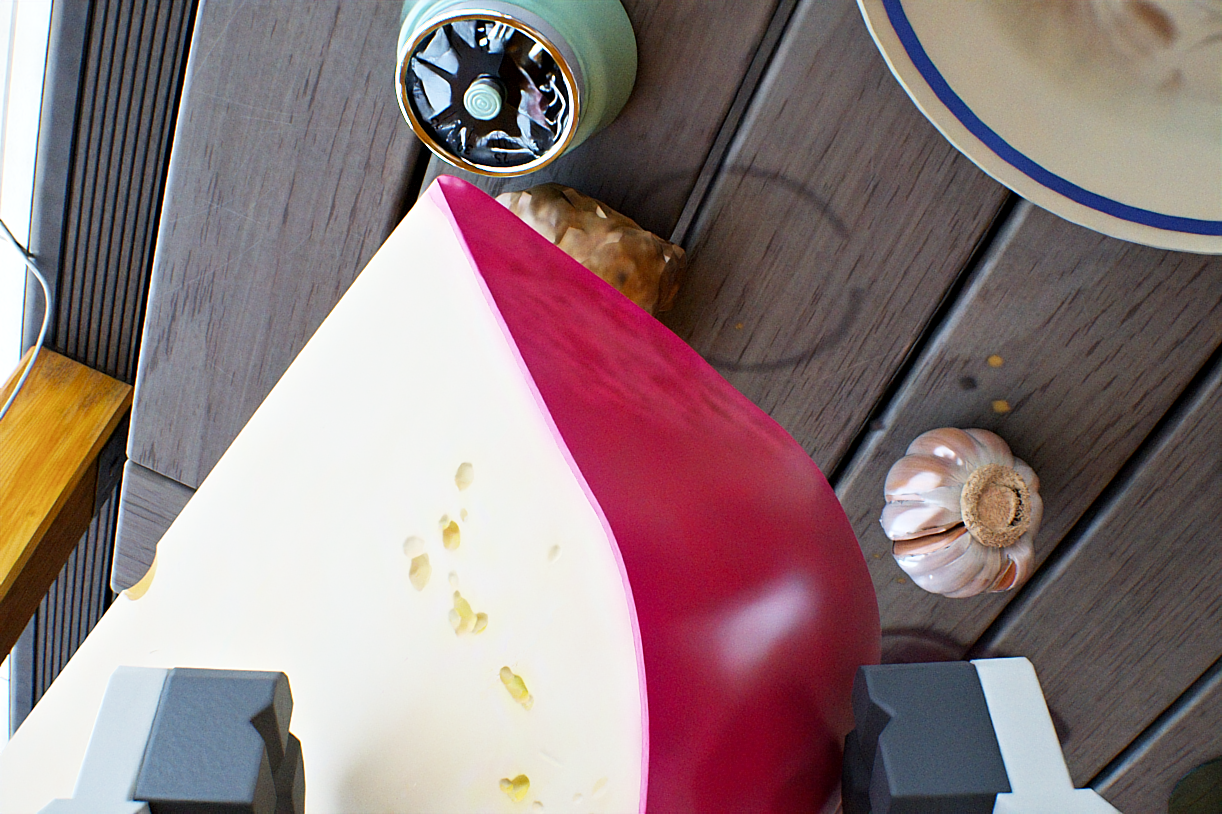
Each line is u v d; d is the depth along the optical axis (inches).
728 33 16.12
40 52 55.53
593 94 16.14
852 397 19.00
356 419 5.42
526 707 4.60
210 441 22.42
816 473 5.56
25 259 62.66
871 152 16.65
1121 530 19.35
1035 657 21.31
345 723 5.21
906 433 19.16
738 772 4.52
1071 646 20.99
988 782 4.39
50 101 57.01
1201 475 18.43
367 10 16.93
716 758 4.44
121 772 4.40
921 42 14.79
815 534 5.29
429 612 4.97
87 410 64.42
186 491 23.43
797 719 4.85
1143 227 15.45
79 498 63.24
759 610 4.79
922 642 21.63
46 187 60.05
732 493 5.03
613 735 4.32
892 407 19.05
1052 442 18.67
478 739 4.72
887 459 19.52
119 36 54.23
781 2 47.48
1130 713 21.63
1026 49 14.80
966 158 16.40
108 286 62.93
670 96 16.82
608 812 4.28
